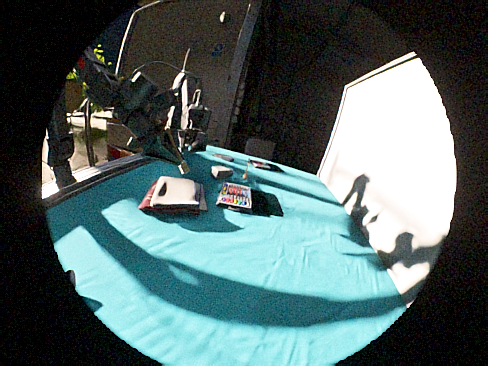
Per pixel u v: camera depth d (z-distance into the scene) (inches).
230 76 46.79
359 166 21.86
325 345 3.66
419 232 6.95
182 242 9.87
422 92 7.17
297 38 69.77
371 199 16.68
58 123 4.82
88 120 43.23
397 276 7.33
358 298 6.65
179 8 36.07
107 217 8.59
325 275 9.24
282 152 161.41
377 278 8.31
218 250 10.23
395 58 35.50
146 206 11.16
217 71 51.19
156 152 9.53
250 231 13.31
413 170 9.59
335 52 70.06
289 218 16.92
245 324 5.18
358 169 22.02
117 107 7.01
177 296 5.79
